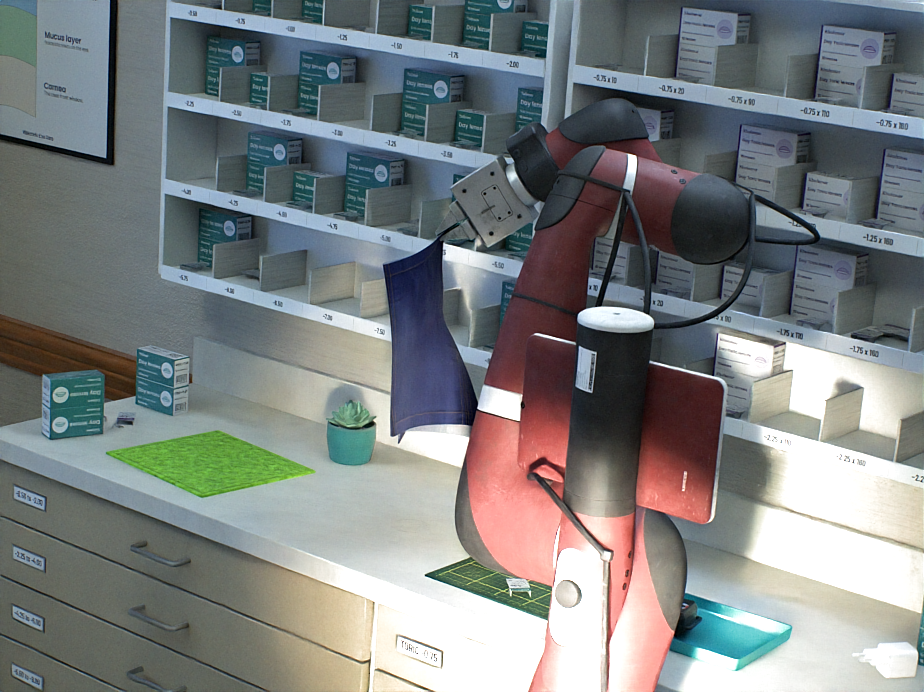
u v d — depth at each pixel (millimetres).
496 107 3191
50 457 3259
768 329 2793
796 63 2739
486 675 2756
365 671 2915
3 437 3343
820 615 2816
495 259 3079
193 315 3731
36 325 4025
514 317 2357
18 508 3359
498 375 2355
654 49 2875
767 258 2922
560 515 2265
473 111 3181
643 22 2992
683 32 2895
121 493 3158
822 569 2940
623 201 2335
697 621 2695
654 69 2886
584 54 2945
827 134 2829
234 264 3536
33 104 3908
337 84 3303
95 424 3382
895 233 2647
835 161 2827
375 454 3391
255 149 3477
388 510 3120
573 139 2755
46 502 3307
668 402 2139
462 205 2839
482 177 2822
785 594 2886
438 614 2772
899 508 2864
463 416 2914
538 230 2374
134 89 3735
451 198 3230
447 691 2807
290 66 3459
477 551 2345
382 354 3447
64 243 3932
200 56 3526
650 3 2979
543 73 2968
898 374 2818
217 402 3624
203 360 3707
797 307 2848
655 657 2209
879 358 2691
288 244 3530
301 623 2971
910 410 2815
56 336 3958
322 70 3349
